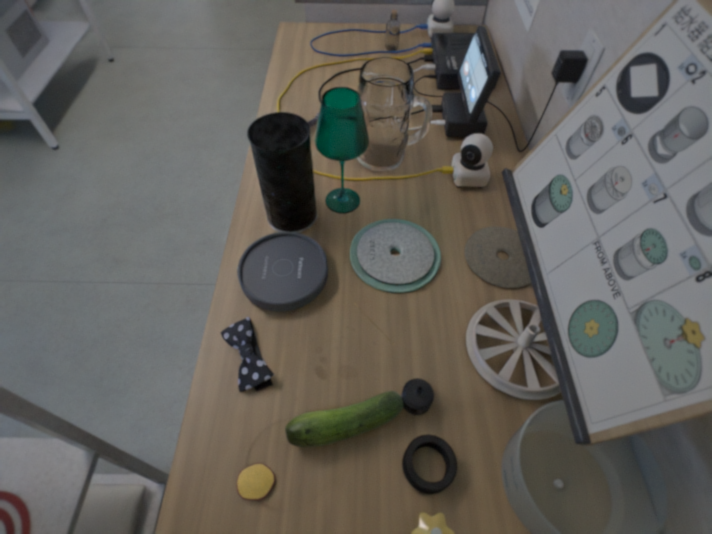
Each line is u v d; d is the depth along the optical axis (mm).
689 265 414
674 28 492
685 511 507
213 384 646
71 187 2016
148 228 1871
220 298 734
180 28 2916
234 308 723
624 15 640
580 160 580
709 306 389
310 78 1132
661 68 496
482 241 800
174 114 2351
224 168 2099
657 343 425
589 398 481
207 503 553
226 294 739
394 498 558
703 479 482
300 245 772
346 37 1259
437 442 572
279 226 806
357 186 895
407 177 907
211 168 2098
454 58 1103
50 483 817
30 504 796
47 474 826
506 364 639
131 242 1825
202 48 2763
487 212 854
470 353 663
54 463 838
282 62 1177
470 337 678
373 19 1354
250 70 2614
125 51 2737
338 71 1152
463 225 834
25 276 1720
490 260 774
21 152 2161
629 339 454
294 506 552
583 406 486
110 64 2646
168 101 2422
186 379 1474
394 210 856
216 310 720
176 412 1408
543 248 606
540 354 677
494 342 688
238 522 541
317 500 556
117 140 2219
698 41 461
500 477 573
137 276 1723
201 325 1595
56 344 1547
